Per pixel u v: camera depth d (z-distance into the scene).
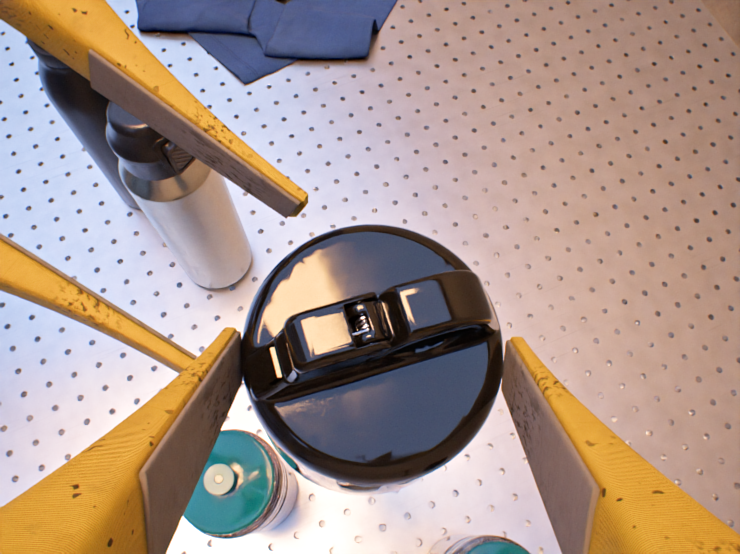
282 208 0.185
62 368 0.625
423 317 0.128
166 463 0.104
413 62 0.766
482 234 0.685
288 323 0.129
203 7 0.758
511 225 0.689
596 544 0.094
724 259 0.680
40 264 0.149
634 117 0.743
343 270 0.160
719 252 0.682
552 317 0.652
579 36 0.785
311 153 0.718
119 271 0.662
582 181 0.711
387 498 0.586
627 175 0.714
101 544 0.082
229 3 0.775
